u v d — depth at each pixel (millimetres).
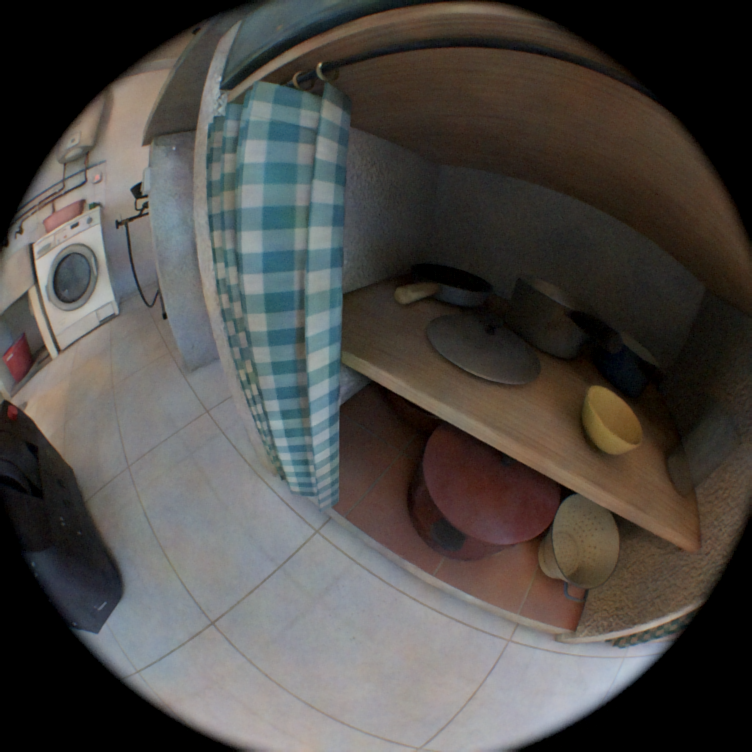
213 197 158
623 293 381
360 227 407
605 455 207
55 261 420
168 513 391
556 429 237
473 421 242
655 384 179
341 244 190
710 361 166
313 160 137
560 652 185
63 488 190
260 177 123
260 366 232
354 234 405
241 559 369
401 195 444
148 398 642
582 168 166
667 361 341
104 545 237
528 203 434
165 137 266
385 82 112
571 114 71
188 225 523
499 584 322
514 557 364
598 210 327
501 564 355
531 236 476
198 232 222
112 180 677
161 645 129
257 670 180
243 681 146
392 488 487
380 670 225
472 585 326
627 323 403
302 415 295
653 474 175
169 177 372
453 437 404
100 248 746
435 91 118
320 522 472
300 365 247
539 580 313
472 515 298
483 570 349
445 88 108
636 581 152
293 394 269
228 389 742
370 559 420
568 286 477
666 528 110
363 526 416
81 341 834
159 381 715
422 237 600
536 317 363
